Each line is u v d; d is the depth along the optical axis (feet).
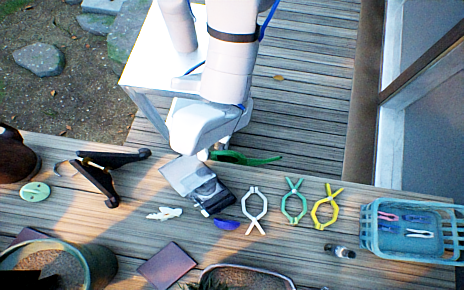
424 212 1.938
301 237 1.876
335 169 4.726
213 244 1.848
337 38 5.698
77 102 6.338
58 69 6.517
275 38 5.659
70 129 6.063
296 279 1.785
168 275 1.738
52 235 1.844
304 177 2.020
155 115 3.622
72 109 6.274
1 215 1.881
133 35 6.266
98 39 6.958
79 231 1.856
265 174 2.022
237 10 0.939
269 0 1.012
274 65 5.428
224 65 1.109
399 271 1.814
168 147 4.794
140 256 1.812
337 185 2.005
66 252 1.402
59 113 6.233
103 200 1.931
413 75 4.127
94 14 7.076
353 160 4.789
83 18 7.023
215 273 1.638
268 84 5.276
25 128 6.089
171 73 2.808
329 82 5.325
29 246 1.391
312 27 5.781
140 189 1.963
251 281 1.624
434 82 4.123
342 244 1.866
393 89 4.677
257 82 5.286
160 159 2.043
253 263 1.813
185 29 2.555
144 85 2.753
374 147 4.896
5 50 6.778
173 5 2.263
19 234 1.803
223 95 1.196
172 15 2.365
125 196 1.944
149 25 3.013
